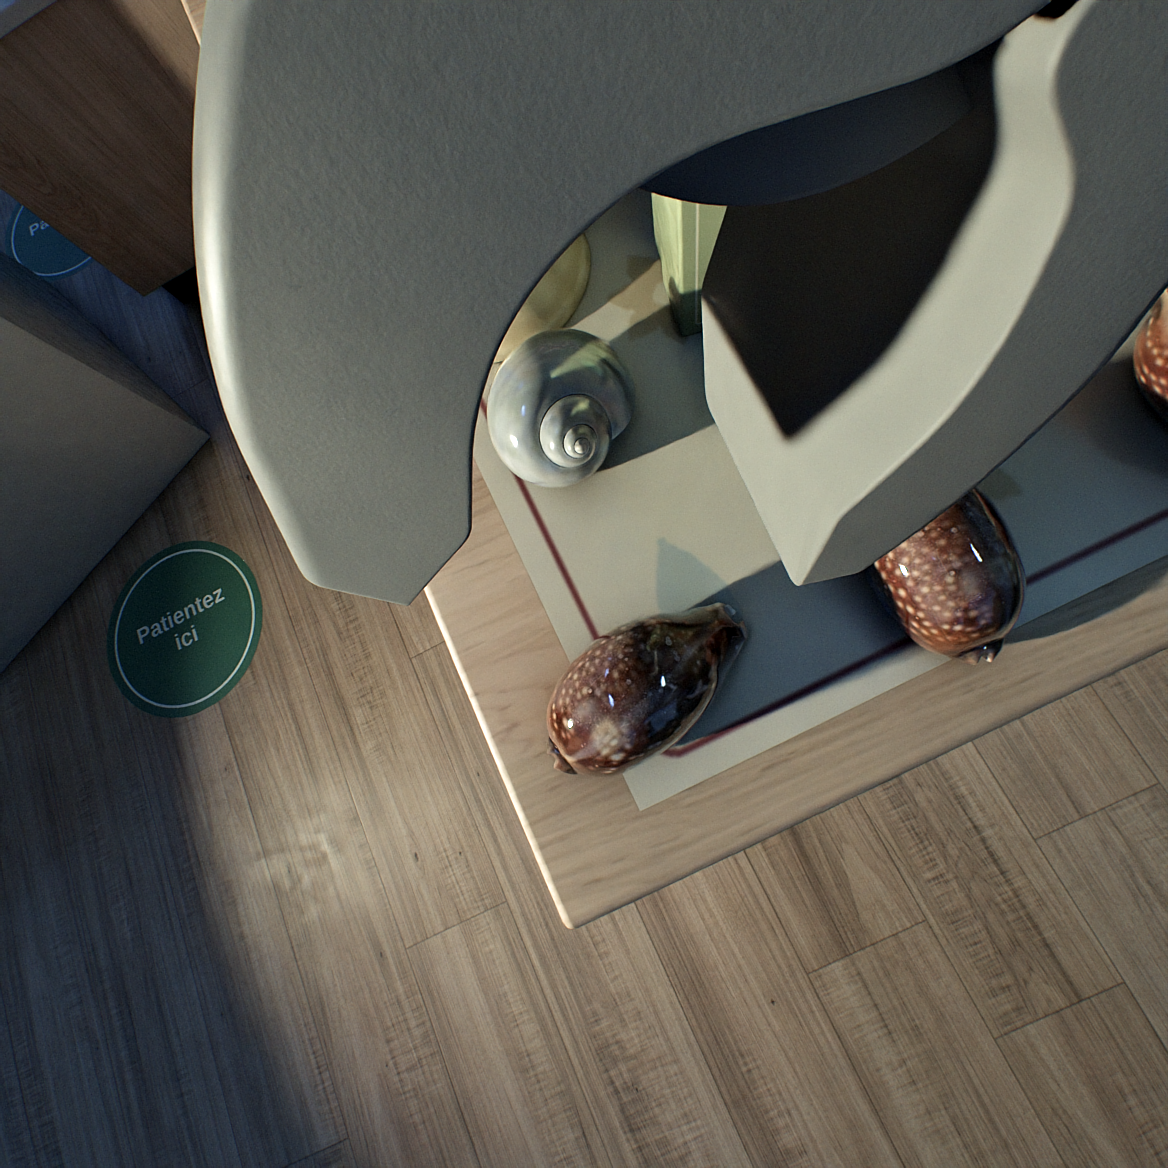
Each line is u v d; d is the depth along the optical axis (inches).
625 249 9.56
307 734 41.75
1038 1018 31.45
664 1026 34.38
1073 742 33.65
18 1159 39.33
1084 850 32.56
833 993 33.26
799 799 7.55
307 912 39.27
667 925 35.41
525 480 8.54
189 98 38.42
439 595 8.95
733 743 7.81
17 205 57.79
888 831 34.38
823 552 3.84
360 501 2.79
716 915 35.06
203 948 40.00
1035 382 2.67
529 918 36.82
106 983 40.69
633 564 8.52
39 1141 39.33
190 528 46.87
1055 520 7.67
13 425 37.22
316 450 2.47
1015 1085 31.05
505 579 8.82
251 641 43.92
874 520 3.56
